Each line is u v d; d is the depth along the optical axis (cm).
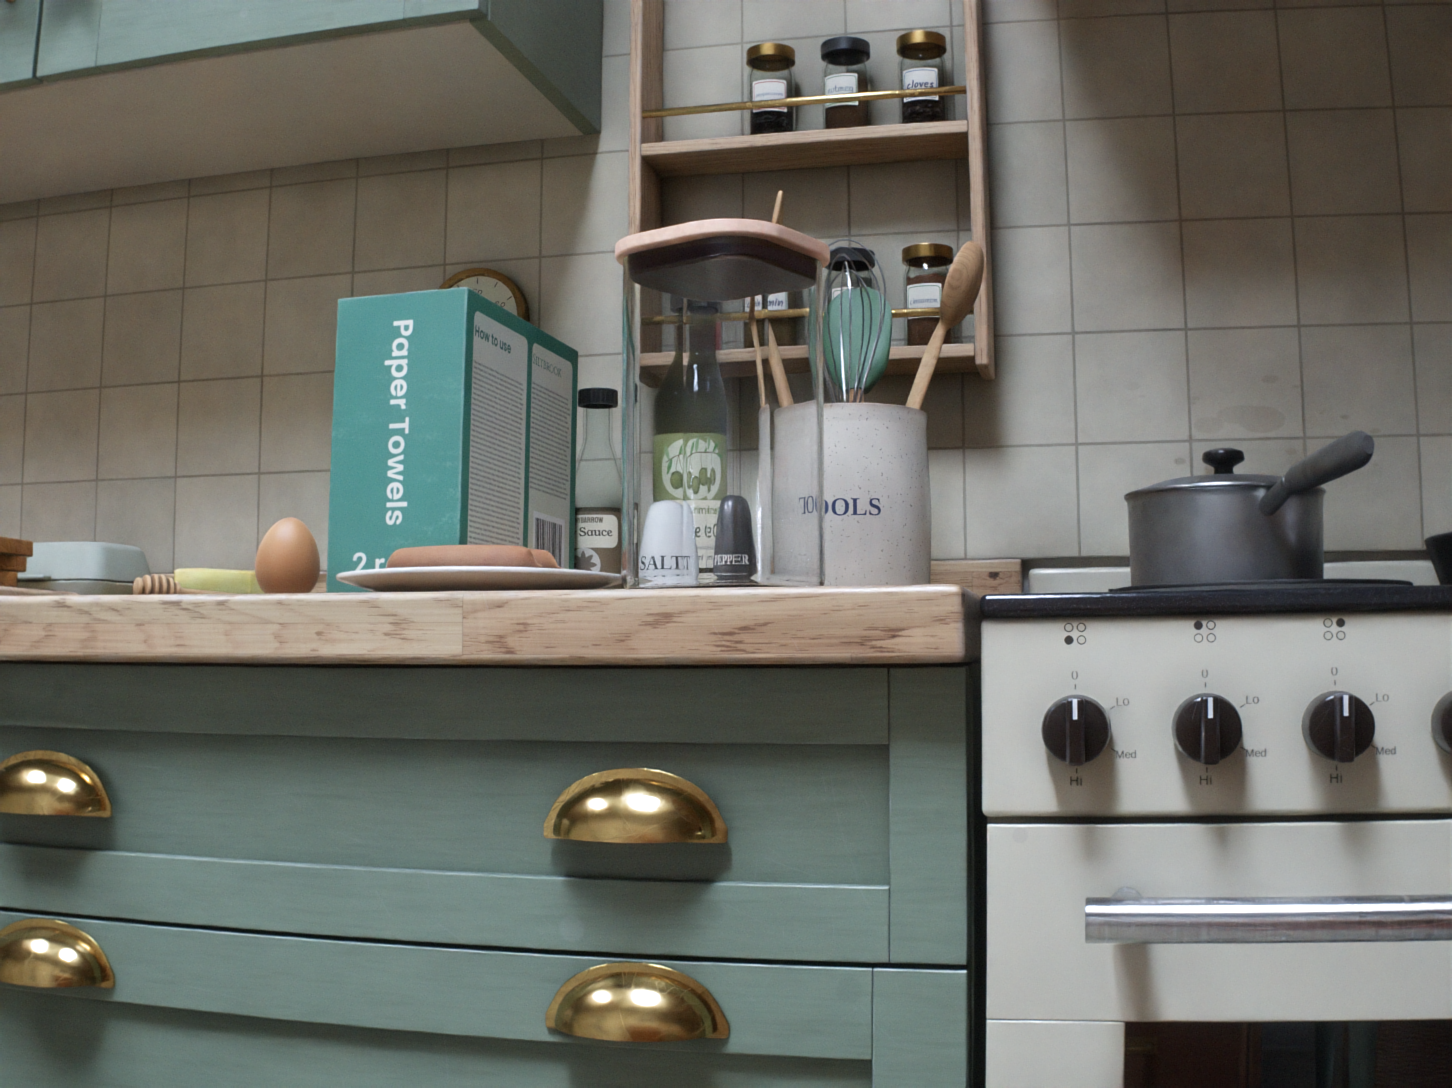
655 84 145.8
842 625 80.0
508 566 95.1
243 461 155.7
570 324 148.8
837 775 83.3
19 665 94.6
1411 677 74.5
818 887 82.2
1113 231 137.9
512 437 121.7
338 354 116.9
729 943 83.0
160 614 89.1
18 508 161.7
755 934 82.8
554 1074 85.4
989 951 77.6
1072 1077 76.1
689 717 84.5
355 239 154.8
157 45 126.4
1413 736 74.3
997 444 138.8
